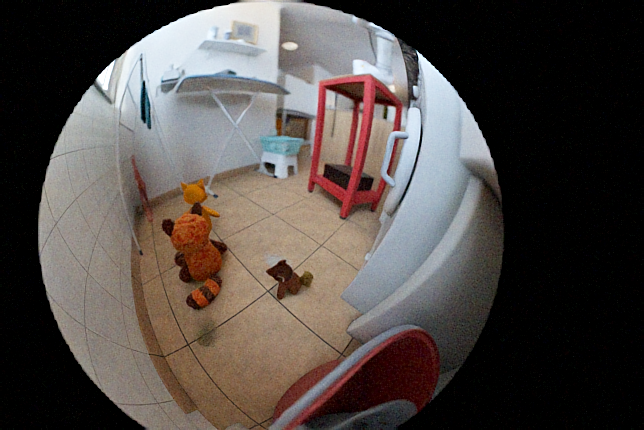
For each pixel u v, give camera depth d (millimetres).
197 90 578
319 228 732
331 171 849
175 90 501
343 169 813
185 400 131
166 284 447
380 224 786
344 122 1449
